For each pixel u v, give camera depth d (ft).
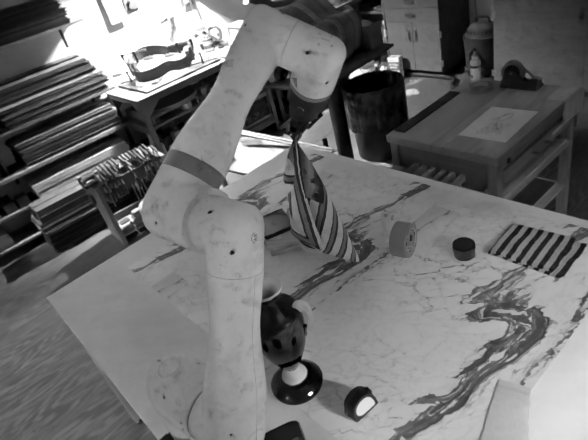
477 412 3.569
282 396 3.987
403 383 3.906
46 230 11.785
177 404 3.276
